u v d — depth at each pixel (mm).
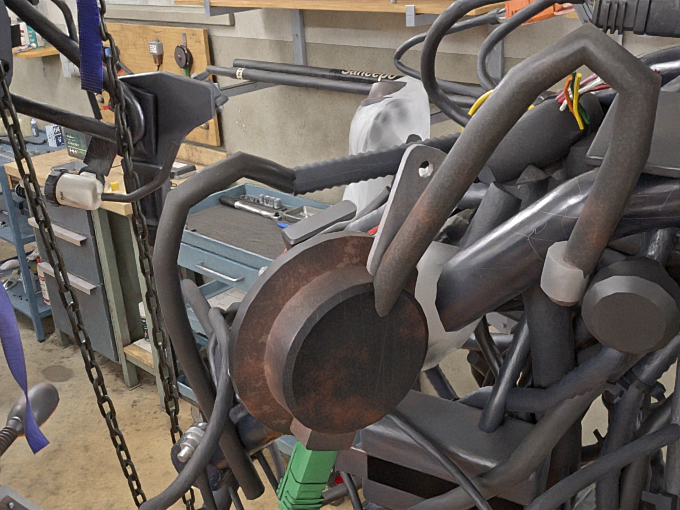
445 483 385
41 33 834
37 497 2681
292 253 299
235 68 2507
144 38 3112
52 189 878
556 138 351
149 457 2848
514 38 2036
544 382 374
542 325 358
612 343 272
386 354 310
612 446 358
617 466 285
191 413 3014
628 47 1839
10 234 3641
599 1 264
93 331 3312
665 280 262
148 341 3215
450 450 374
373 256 292
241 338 297
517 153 350
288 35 2607
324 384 300
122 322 3177
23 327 3872
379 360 309
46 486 2732
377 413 319
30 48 3634
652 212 278
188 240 2566
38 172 3172
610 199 249
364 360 306
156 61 3067
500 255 309
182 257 2618
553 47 235
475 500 350
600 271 273
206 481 446
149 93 867
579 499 2075
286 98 2714
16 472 2814
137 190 872
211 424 370
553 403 339
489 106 249
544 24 1966
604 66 229
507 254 307
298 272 298
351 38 2420
